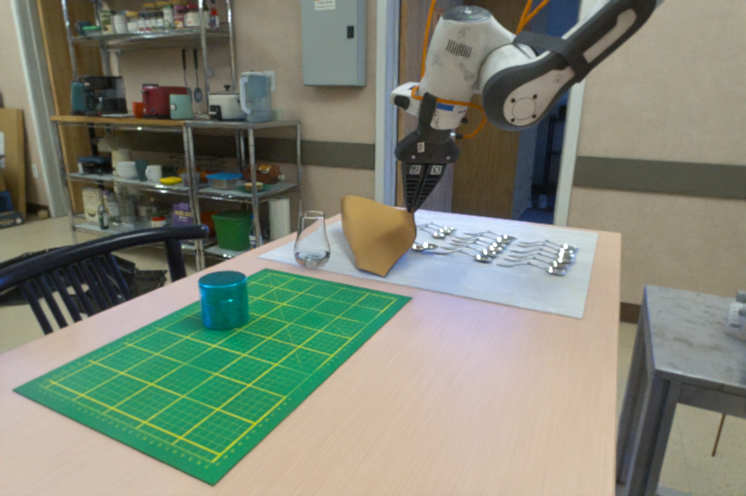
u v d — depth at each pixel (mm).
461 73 743
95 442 460
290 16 2708
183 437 465
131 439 461
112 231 3233
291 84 2821
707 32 1917
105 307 851
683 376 731
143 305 759
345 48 2504
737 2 1851
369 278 873
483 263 952
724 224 2064
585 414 507
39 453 445
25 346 633
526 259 952
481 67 758
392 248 945
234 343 642
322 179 2900
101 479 416
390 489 409
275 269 919
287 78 2822
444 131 831
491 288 829
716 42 1913
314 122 2820
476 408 516
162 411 503
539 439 469
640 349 1082
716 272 2124
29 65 3847
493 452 452
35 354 614
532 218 4315
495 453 451
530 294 805
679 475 1393
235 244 2824
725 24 1885
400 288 834
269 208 2907
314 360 602
